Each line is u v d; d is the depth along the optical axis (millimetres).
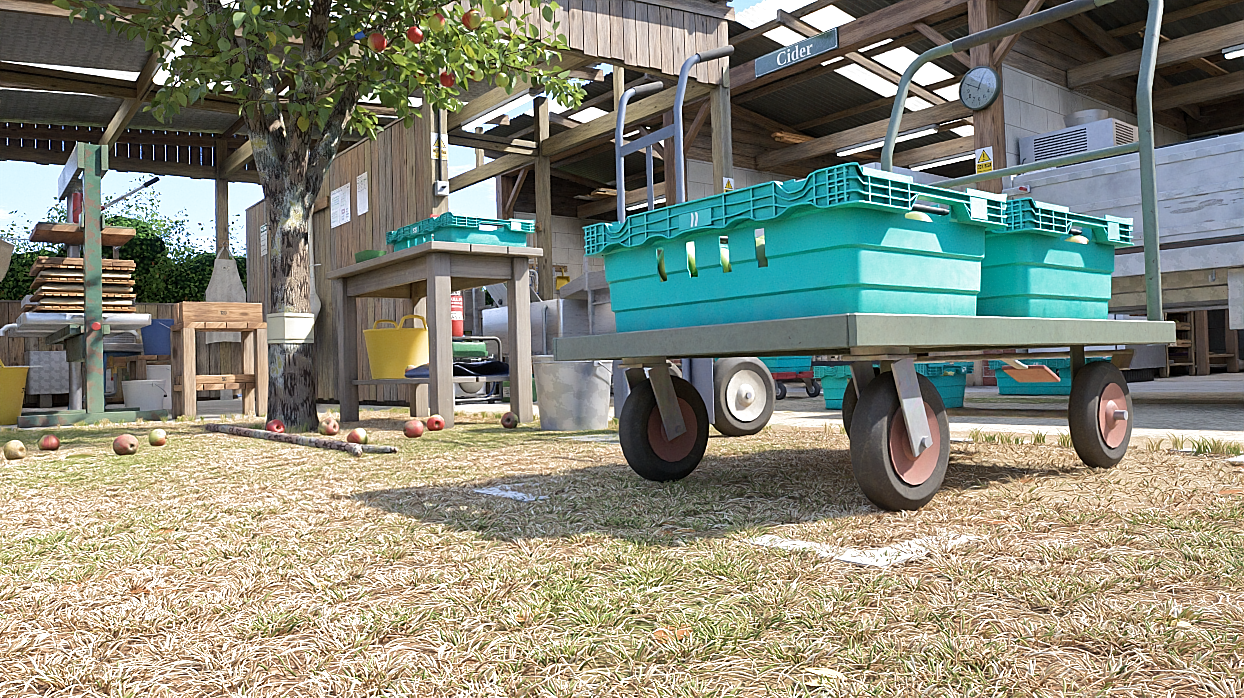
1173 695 513
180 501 1545
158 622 762
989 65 6649
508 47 4123
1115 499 1236
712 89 7417
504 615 759
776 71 8346
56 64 7501
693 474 1726
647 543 1034
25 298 5545
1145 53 1718
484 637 699
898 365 1176
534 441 2585
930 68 8936
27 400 8854
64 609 809
